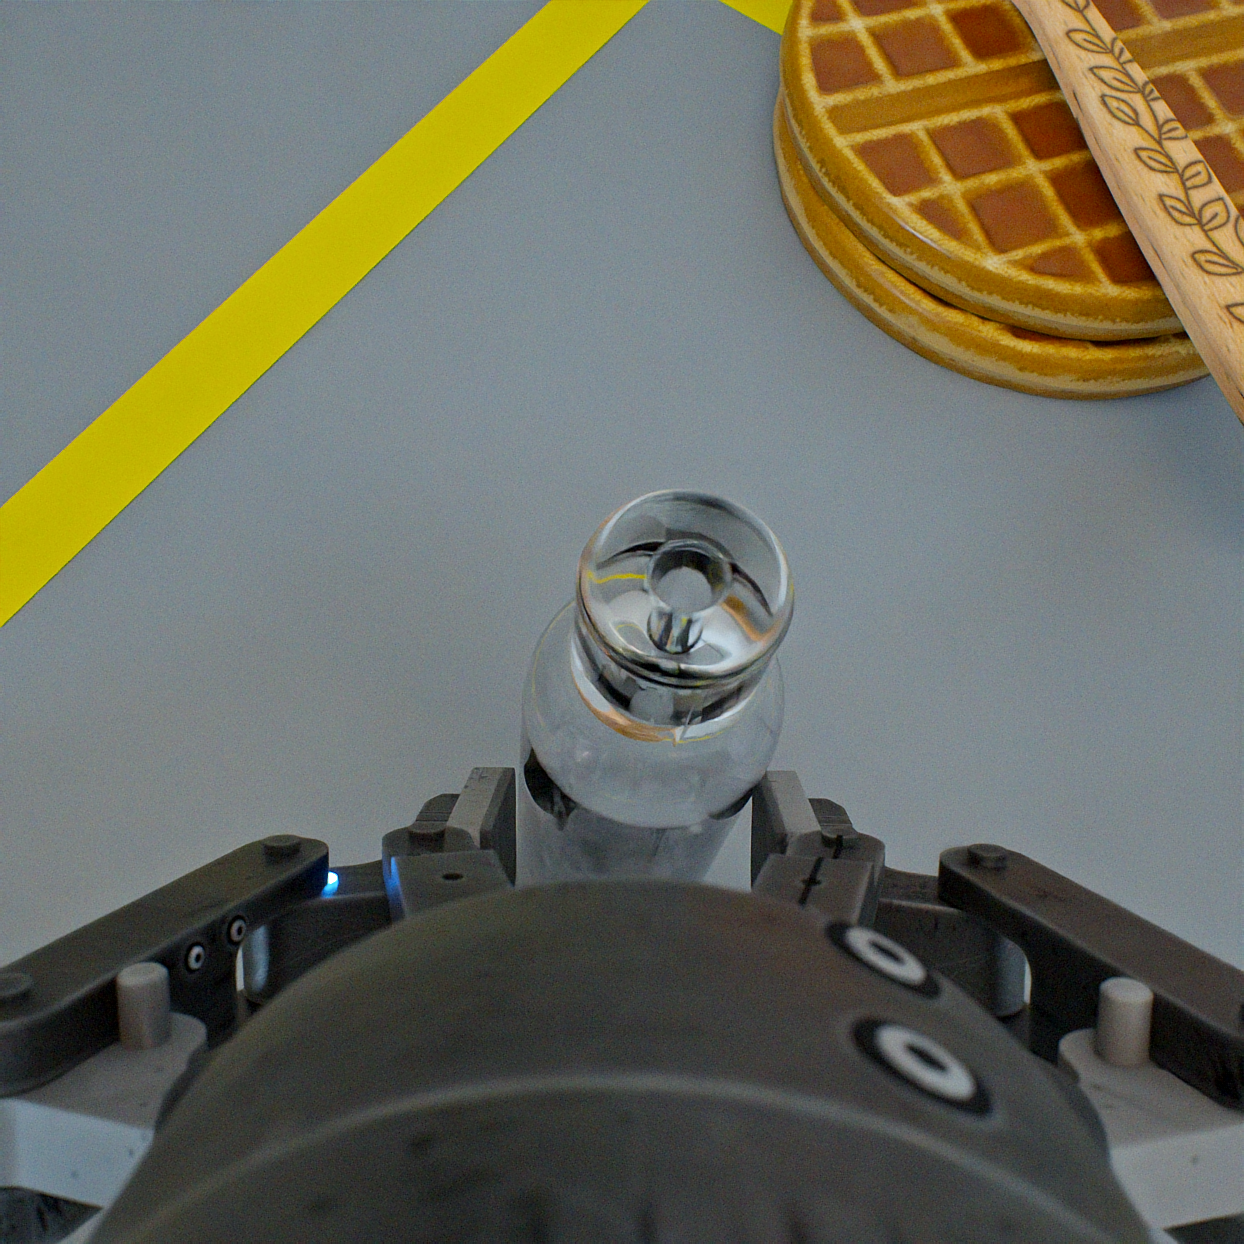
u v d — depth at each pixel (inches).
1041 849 13.08
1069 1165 2.76
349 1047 2.81
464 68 16.76
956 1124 2.57
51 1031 4.97
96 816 12.52
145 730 12.90
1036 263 14.28
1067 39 14.53
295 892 6.50
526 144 16.32
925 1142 2.43
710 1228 2.00
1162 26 15.87
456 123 16.36
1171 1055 5.10
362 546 13.89
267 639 13.39
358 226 15.59
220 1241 2.21
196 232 15.40
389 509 14.10
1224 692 13.94
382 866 6.98
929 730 13.52
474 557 13.94
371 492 14.17
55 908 12.15
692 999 2.79
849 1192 2.17
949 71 15.30
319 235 15.50
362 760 12.94
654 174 16.28
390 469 14.30
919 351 15.35
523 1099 2.38
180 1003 5.69
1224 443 15.26
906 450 14.89
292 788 12.77
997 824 13.16
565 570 13.96
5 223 15.25
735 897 3.44
